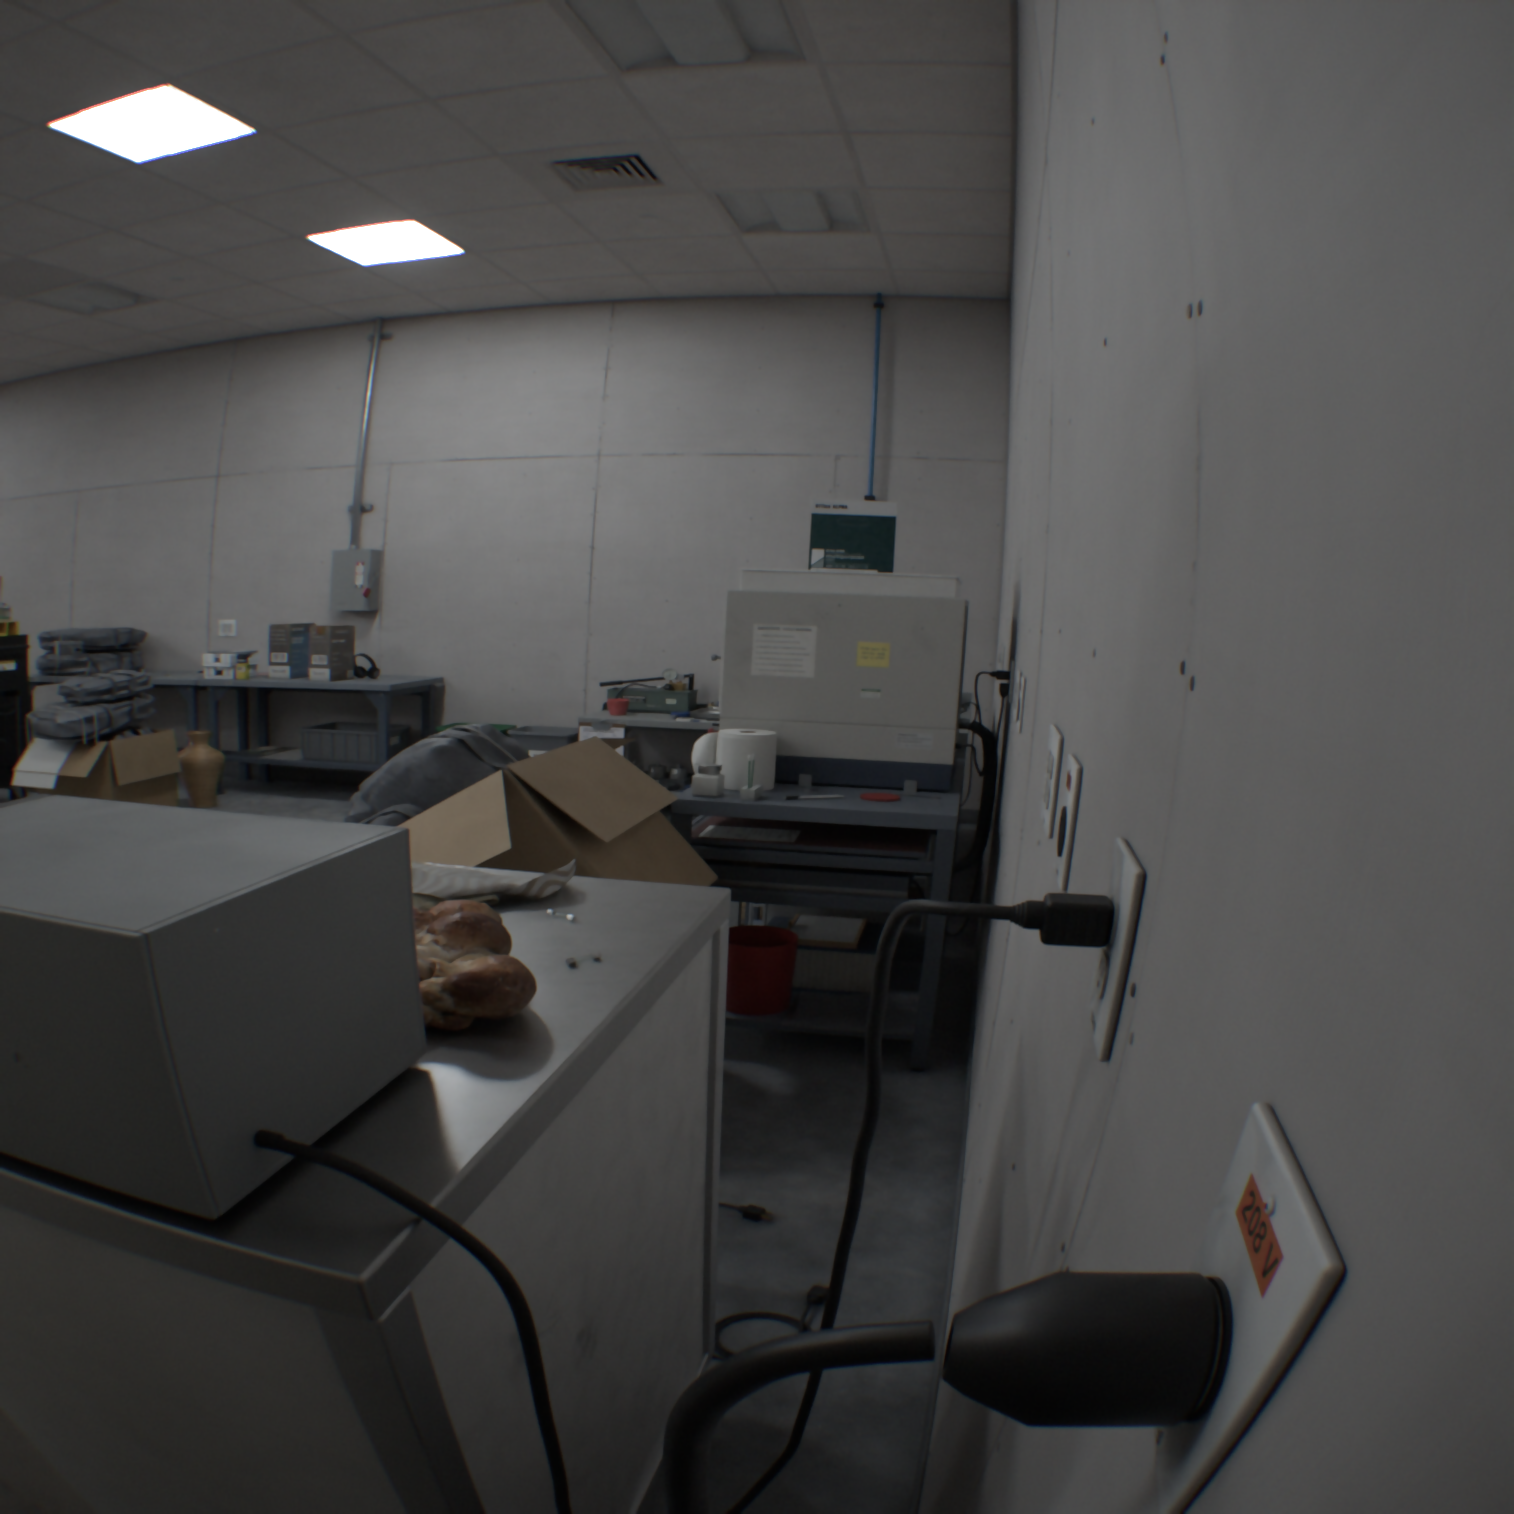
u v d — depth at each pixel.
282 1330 0.457
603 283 5.266
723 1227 1.896
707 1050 1.168
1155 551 0.567
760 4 2.192
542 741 5.852
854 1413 1.314
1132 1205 0.401
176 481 6.284
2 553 6.629
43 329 5.090
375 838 0.614
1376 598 0.227
